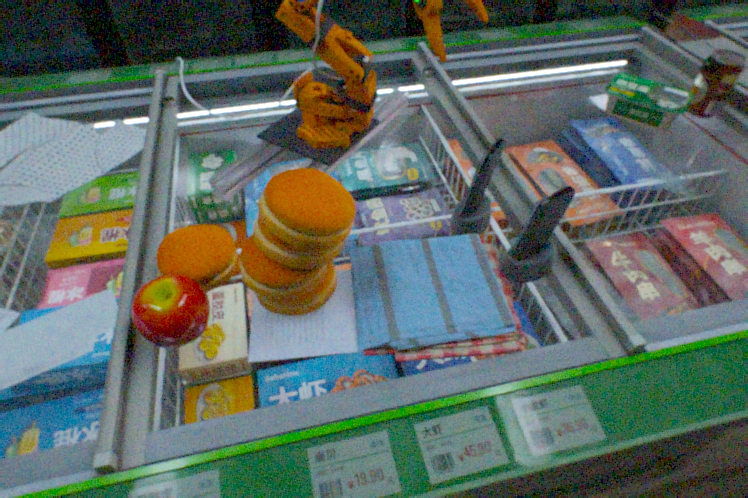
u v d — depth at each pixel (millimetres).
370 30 2220
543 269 619
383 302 581
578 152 1257
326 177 533
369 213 1018
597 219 1048
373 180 1088
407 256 632
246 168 748
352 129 797
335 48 674
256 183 1080
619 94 921
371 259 634
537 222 554
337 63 679
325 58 678
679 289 899
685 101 924
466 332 551
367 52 720
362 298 597
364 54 716
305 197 494
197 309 528
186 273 591
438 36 613
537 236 585
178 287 529
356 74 683
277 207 486
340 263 999
